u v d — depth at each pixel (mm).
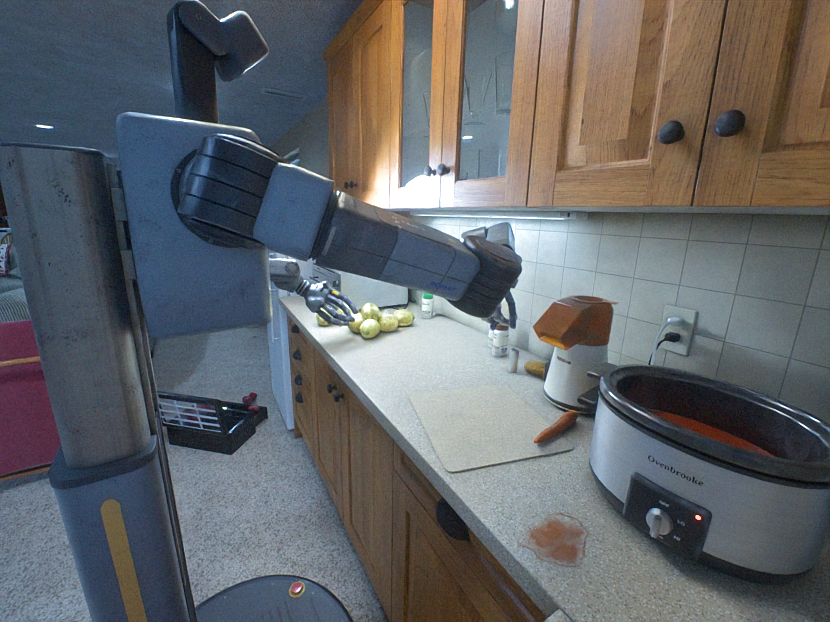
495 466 670
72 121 3755
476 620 662
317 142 3156
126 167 408
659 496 481
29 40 1924
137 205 419
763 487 408
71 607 1187
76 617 1158
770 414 536
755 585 449
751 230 704
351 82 1581
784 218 660
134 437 503
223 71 583
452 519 667
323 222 396
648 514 484
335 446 1389
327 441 1495
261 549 1442
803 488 394
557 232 1102
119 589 511
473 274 503
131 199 416
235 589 1037
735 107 472
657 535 471
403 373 1058
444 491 634
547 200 751
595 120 644
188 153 436
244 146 354
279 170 371
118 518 493
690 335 812
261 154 360
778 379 689
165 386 2762
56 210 407
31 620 1138
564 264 1092
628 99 591
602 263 986
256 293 528
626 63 588
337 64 1707
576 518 554
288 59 2170
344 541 1492
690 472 454
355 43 1505
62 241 415
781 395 687
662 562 482
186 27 497
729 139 481
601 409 588
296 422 2086
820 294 628
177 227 446
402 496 888
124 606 520
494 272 500
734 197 483
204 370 3065
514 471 657
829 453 429
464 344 1313
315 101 2988
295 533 1522
